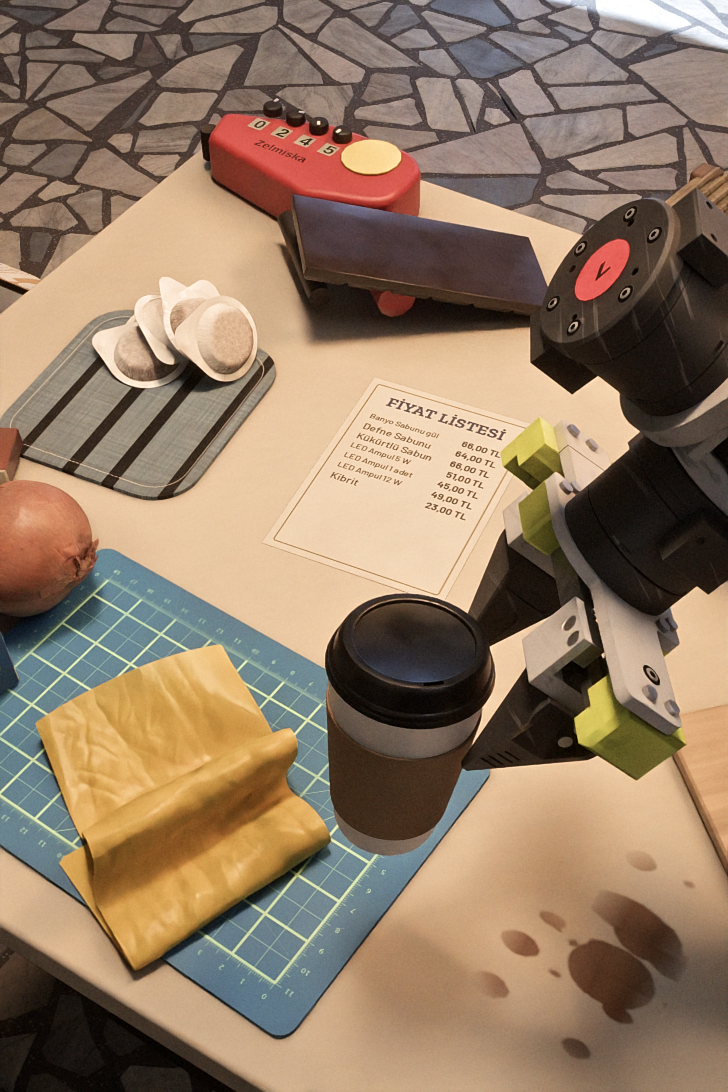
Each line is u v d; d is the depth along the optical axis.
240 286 1.024
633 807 0.739
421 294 0.958
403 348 0.978
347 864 0.716
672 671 0.796
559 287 0.484
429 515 0.875
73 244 2.320
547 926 0.696
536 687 0.515
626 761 0.495
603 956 0.684
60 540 0.782
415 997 0.673
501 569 0.592
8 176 2.451
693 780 0.738
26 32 2.772
